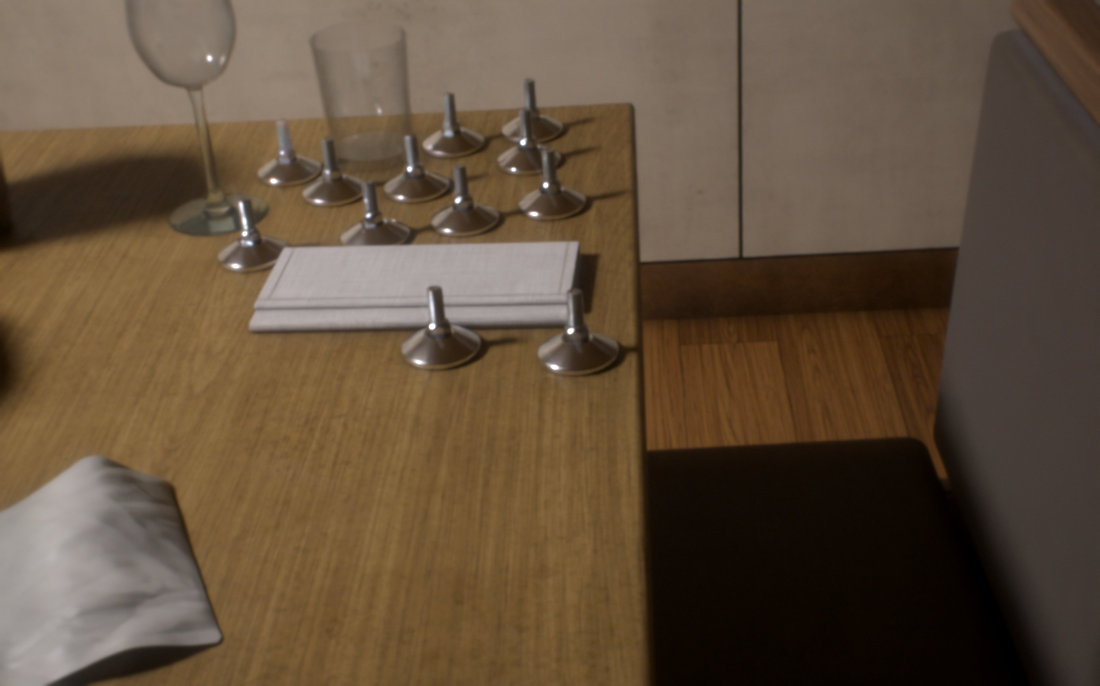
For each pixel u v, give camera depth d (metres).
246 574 0.776
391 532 0.797
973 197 1.179
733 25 2.290
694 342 2.461
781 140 2.374
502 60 2.327
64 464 0.874
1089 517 0.929
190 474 0.856
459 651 0.715
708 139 2.377
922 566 1.182
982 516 1.153
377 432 0.880
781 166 2.394
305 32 2.317
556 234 1.085
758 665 1.099
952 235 2.441
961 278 1.211
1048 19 1.063
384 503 0.820
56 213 1.170
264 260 1.066
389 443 0.869
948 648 1.103
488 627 0.728
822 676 1.086
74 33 2.332
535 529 0.791
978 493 1.163
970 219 1.187
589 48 2.314
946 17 2.276
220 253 1.080
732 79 2.330
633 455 0.842
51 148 1.282
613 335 0.957
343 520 0.809
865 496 1.262
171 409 0.916
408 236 1.090
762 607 1.152
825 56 2.309
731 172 2.402
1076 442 0.951
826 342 2.433
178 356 0.971
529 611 0.736
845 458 1.310
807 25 2.287
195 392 0.931
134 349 0.982
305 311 0.993
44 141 1.296
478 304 0.983
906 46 2.298
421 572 0.767
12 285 1.071
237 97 2.370
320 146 1.252
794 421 2.247
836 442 1.333
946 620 1.128
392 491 0.829
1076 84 1.006
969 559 1.196
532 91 1.228
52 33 2.333
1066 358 0.969
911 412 2.247
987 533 1.140
